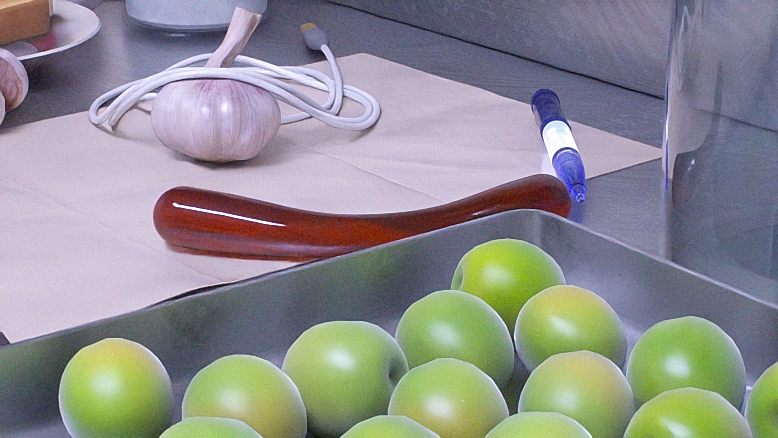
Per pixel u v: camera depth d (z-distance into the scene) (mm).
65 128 902
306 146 877
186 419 519
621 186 827
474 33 1055
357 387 563
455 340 584
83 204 799
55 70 1004
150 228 769
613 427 548
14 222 776
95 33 992
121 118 918
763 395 553
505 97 959
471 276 635
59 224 772
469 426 536
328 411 567
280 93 846
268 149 871
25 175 834
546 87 977
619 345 601
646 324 657
